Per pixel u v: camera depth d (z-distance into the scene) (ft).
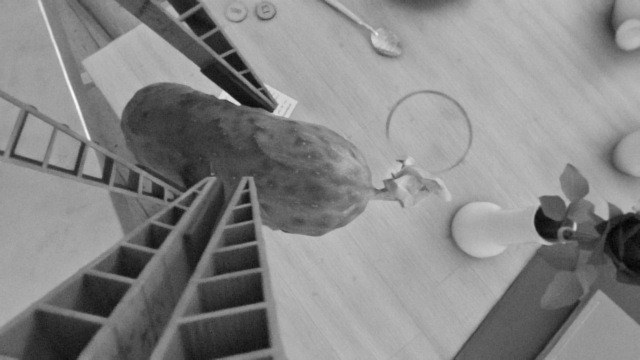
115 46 1.426
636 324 1.276
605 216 1.390
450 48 1.476
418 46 1.473
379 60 1.457
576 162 1.420
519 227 1.003
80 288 0.225
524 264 1.350
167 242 0.258
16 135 0.375
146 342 0.221
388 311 1.306
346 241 1.340
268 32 1.459
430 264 1.338
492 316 1.308
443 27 1.490
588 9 1.527
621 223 0.704
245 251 0.254
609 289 1.339
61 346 0.207
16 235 1.601
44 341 0.204
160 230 0.283
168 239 0.262
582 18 1.520
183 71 1.420
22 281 1.572
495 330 1.301
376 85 1.440
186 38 0.470
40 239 1.602
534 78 1.469
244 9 1.464
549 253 0.836
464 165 1.401
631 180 1.416
